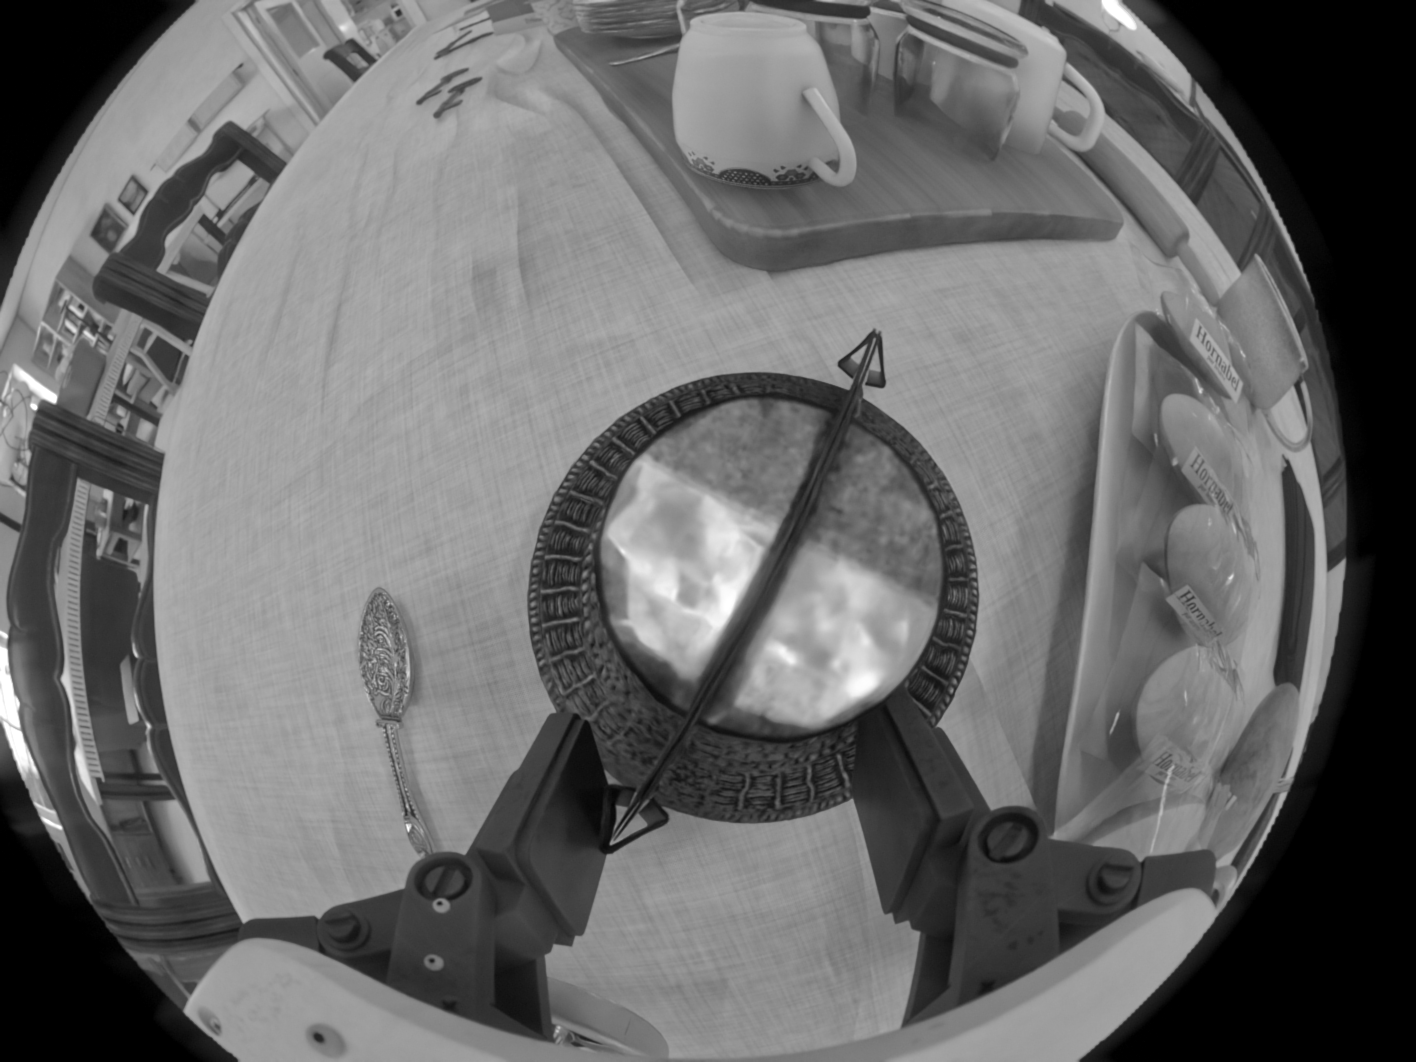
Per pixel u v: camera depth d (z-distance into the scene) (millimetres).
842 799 92
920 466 108
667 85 165
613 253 157
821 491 66
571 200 171
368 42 1821
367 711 127
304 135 1484
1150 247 118
